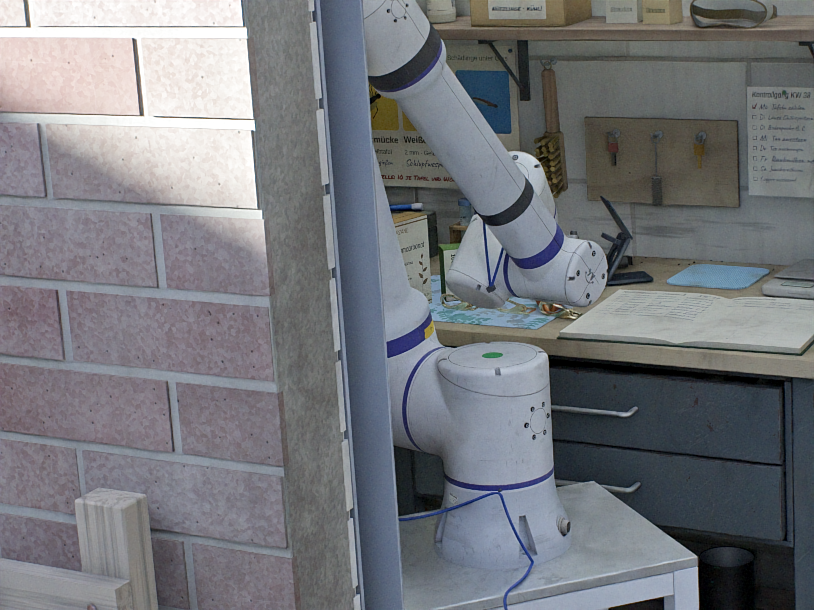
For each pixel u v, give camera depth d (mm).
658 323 3358
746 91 3741
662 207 3888
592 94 3901
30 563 1934
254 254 1800
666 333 3300
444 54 2603
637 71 3841
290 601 1881
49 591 1898
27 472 2012
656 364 3275
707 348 3231
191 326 1858
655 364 3276
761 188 3738
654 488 3347
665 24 3609
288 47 1803
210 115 1781
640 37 3571
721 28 3499
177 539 1935
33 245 1928
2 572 1923
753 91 3697
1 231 1944
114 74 1825
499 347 2795
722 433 3258
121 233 1870
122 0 1799
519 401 2699
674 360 3254
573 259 2852
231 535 1894
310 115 1844
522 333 3398
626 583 2708
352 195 1969
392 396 2803
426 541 2853
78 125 1860
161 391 1893
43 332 1949
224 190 1795
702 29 3509
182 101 1793
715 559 3609
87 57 1836
